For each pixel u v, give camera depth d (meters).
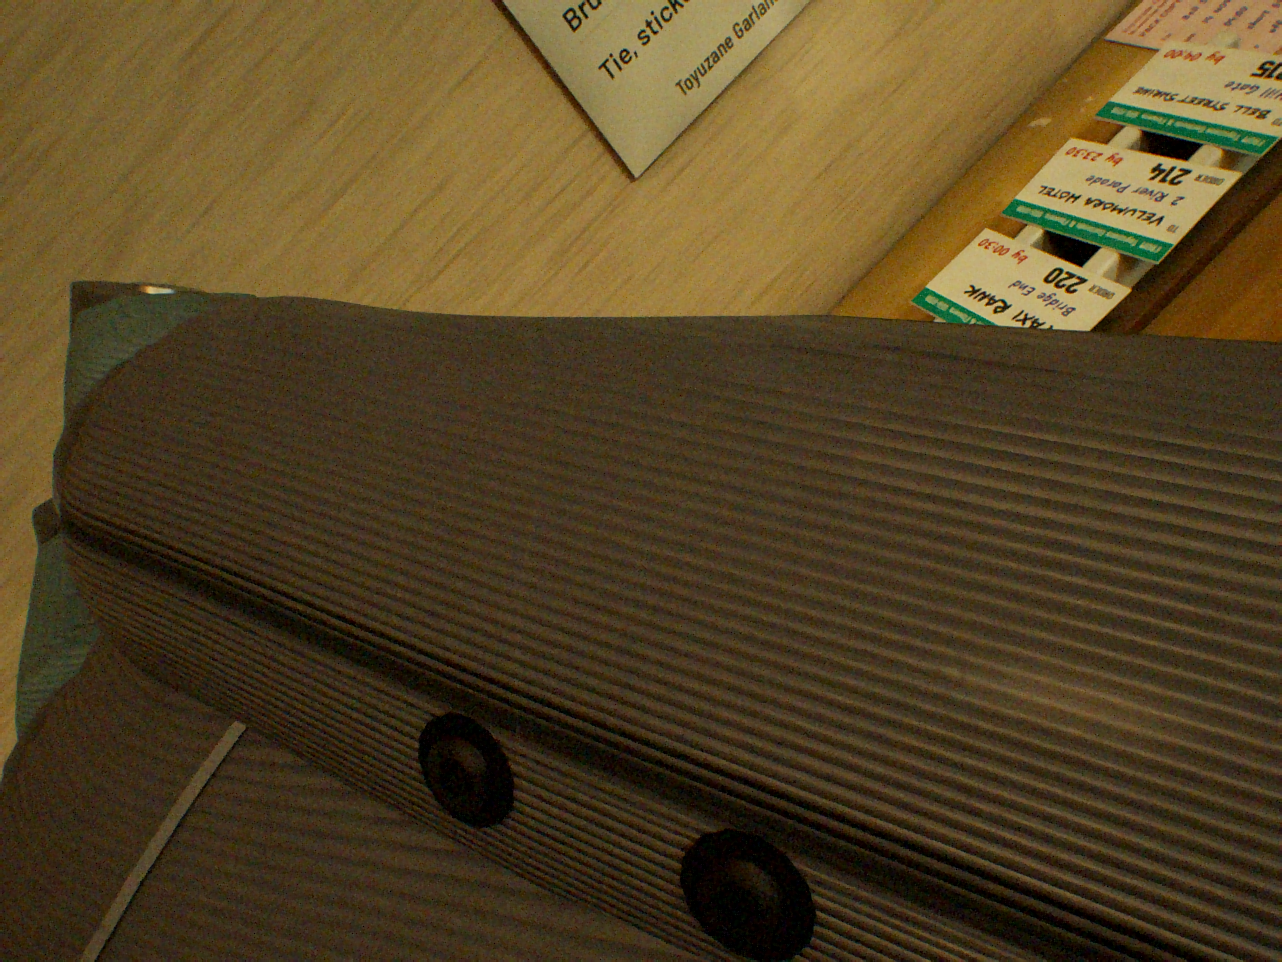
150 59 0.341
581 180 0.451
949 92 0.536
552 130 0.431
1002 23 0.530
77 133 0.342
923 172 0.558
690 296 0.520
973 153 0.571
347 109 0.383
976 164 0.570
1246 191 0.438
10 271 0.354
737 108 0.473
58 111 0.336
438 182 0.417
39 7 0.319
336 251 0.411
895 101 0.521
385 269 0.426
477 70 0.400
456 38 0.390
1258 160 0.442
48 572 0.070
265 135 0.373
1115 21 0.573
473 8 0.387
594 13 0.407
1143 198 0.432
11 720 0.449
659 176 0.471
